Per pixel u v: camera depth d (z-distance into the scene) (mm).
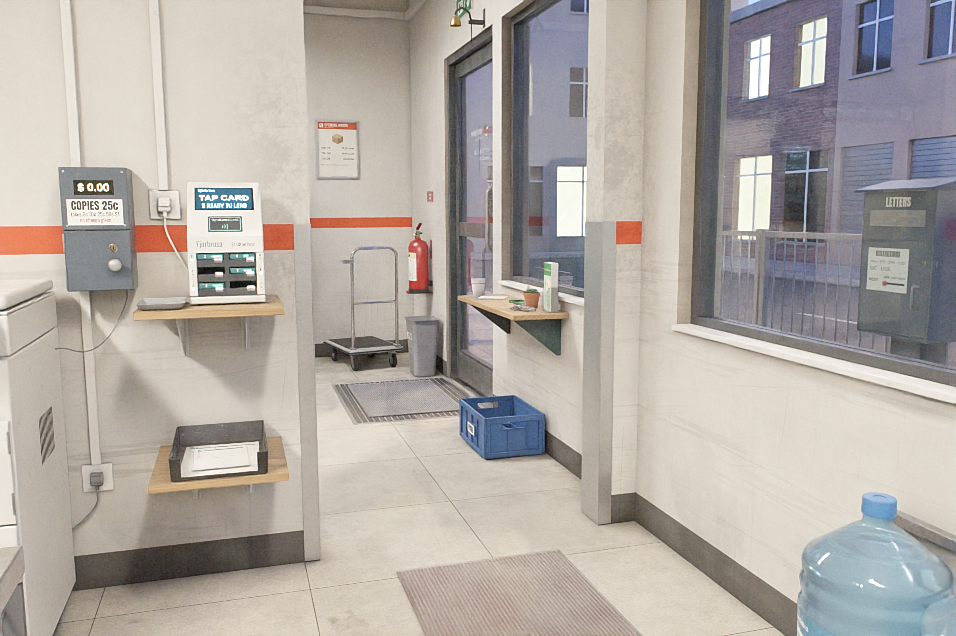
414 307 6483
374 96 6226
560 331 3552
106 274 2222
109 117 2294
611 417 2873
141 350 2396
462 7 4388
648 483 2847
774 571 2185
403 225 6415
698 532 2545
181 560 2505
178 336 2421
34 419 1980
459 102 5210
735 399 2325
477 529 2883
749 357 2253
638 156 2780
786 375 2104
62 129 2264
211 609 2309
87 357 2341
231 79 2375
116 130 2304
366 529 2888
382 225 6367
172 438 2453
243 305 2200
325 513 3044
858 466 1871
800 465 2065
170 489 2100
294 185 2463
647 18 2719
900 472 1752
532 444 3745
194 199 2242
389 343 6003
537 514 3024
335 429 4228
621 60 2719
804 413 2043
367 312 6419
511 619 2232
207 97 2362
